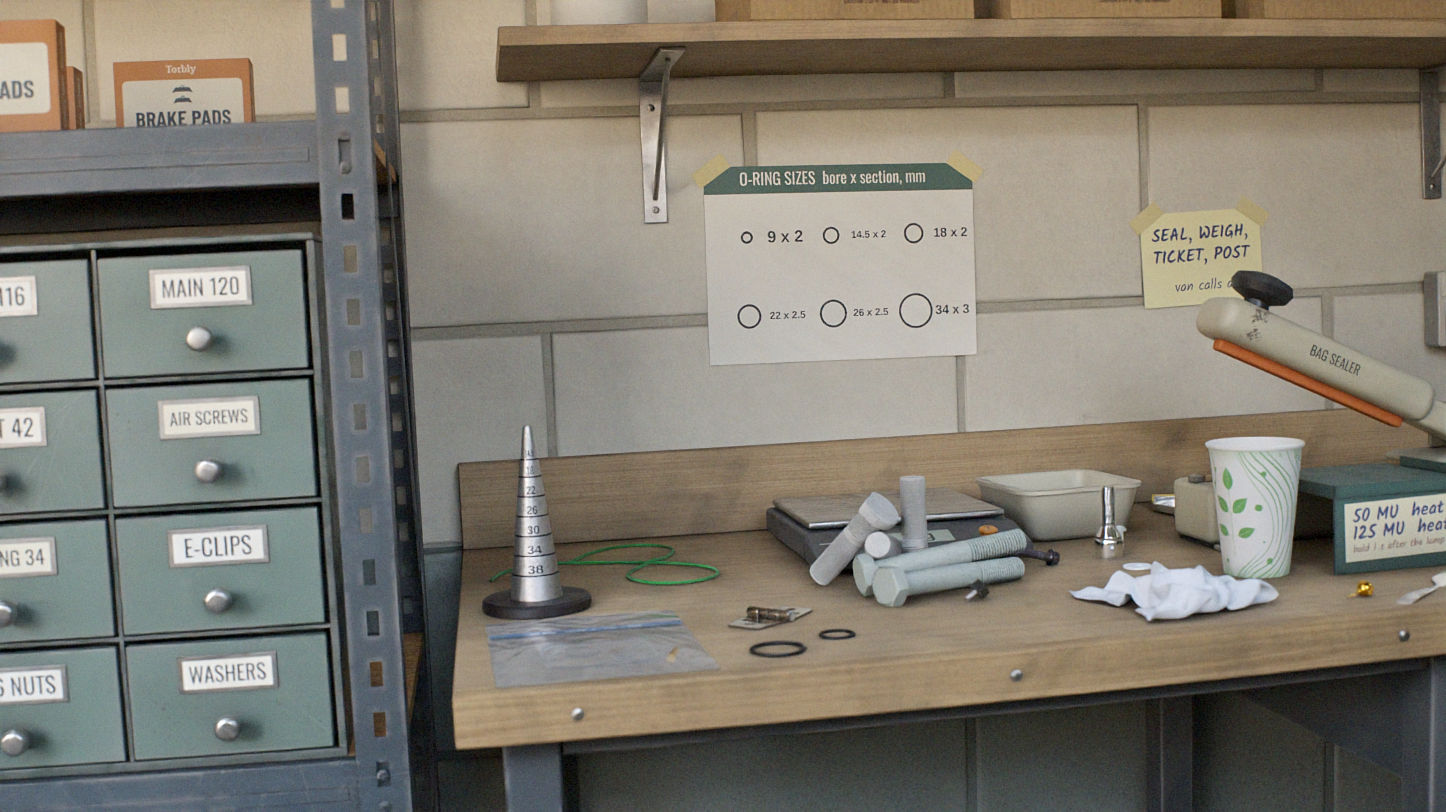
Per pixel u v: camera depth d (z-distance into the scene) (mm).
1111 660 1015
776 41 1359
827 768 1625
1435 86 1684
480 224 1536
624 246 1559
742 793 1613
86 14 1467
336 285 1059
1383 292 1698
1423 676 1121
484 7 1524
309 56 1500
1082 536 1422
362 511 1533
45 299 1036
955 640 1040
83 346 1042
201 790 1068
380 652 1078
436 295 1533
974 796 1657
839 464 1577
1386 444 1674
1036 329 1632
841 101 1588
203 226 1494
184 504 1070
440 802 1562
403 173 1521
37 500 1043
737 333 1579
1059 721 1664
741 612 1167
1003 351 1628
